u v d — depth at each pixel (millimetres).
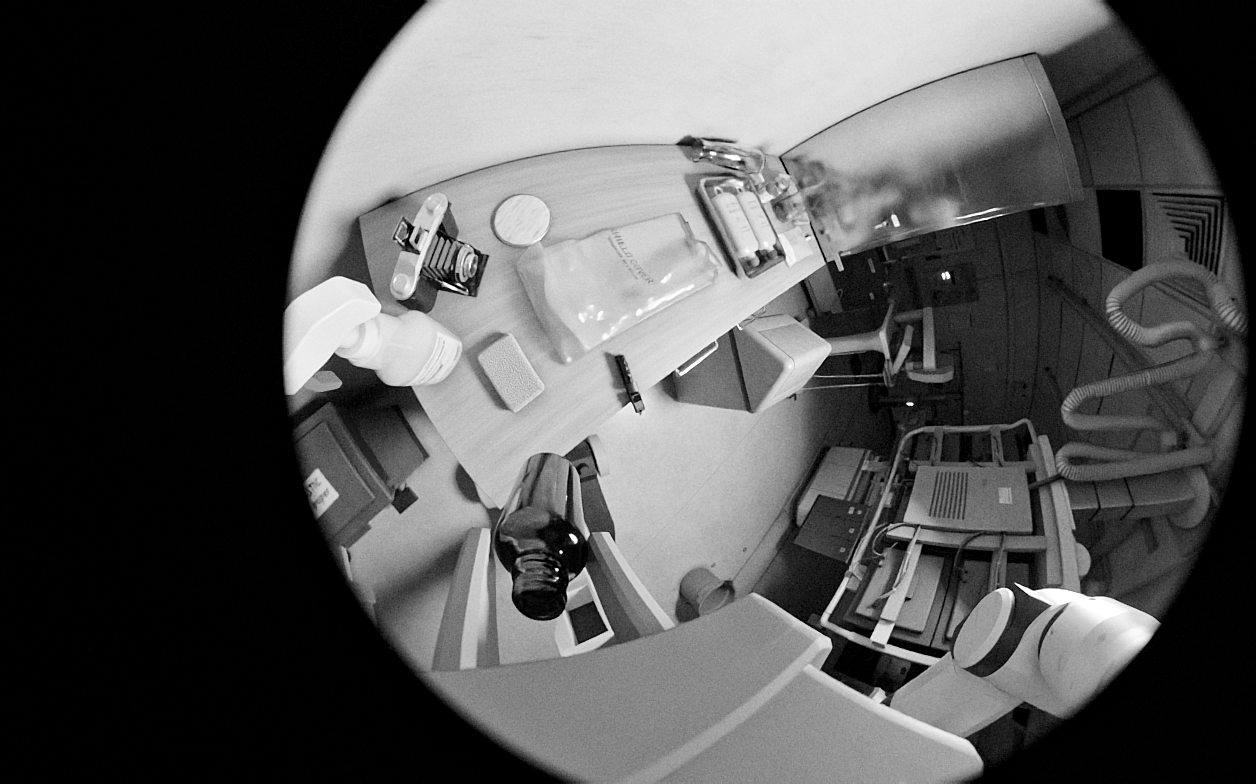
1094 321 1024
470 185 183
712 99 384
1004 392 3351
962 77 370
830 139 733
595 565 56
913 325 3925
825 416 2619
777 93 433
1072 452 532
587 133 303
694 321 513
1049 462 673
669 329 467
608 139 356
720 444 1576
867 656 3475
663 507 1204
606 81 213
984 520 648
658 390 1313
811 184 871
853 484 1920
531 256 280
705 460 1472
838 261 954
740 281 627
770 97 444
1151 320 439
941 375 1452
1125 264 602
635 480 1123
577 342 336
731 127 534
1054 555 353
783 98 463
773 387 880
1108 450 408
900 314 1546
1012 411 3362
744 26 203
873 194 770
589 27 110
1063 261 1508
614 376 377
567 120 243
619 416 1127
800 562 2044
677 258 494
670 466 1291
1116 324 340
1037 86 242
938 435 1322
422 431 397
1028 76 241
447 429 163
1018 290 2594
